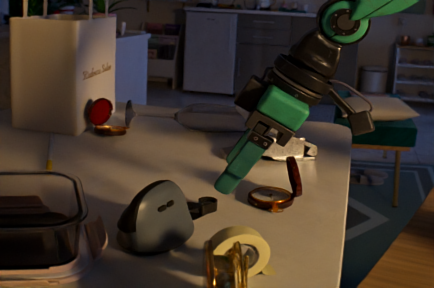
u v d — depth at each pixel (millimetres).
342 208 577
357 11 485
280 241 486
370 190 2373
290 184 615
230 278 325
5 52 1685
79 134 825
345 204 590
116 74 2593
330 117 3979
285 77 504
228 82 4576
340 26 490
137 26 5247
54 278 366
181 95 4597
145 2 5201
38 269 369
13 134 788
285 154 761
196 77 4636
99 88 921
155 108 1071
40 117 819
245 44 4513
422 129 3640
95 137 821
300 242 484
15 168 631
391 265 601
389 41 4724
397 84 4730
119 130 830
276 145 755
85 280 378
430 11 4610
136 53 2827
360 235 1864
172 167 702
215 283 322
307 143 759
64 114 815
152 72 4925
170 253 447
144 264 420
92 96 885
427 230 707
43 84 812
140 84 2913
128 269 407
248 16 4483
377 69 4526
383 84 4560
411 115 2098
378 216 2052
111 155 733
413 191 2350
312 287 394
